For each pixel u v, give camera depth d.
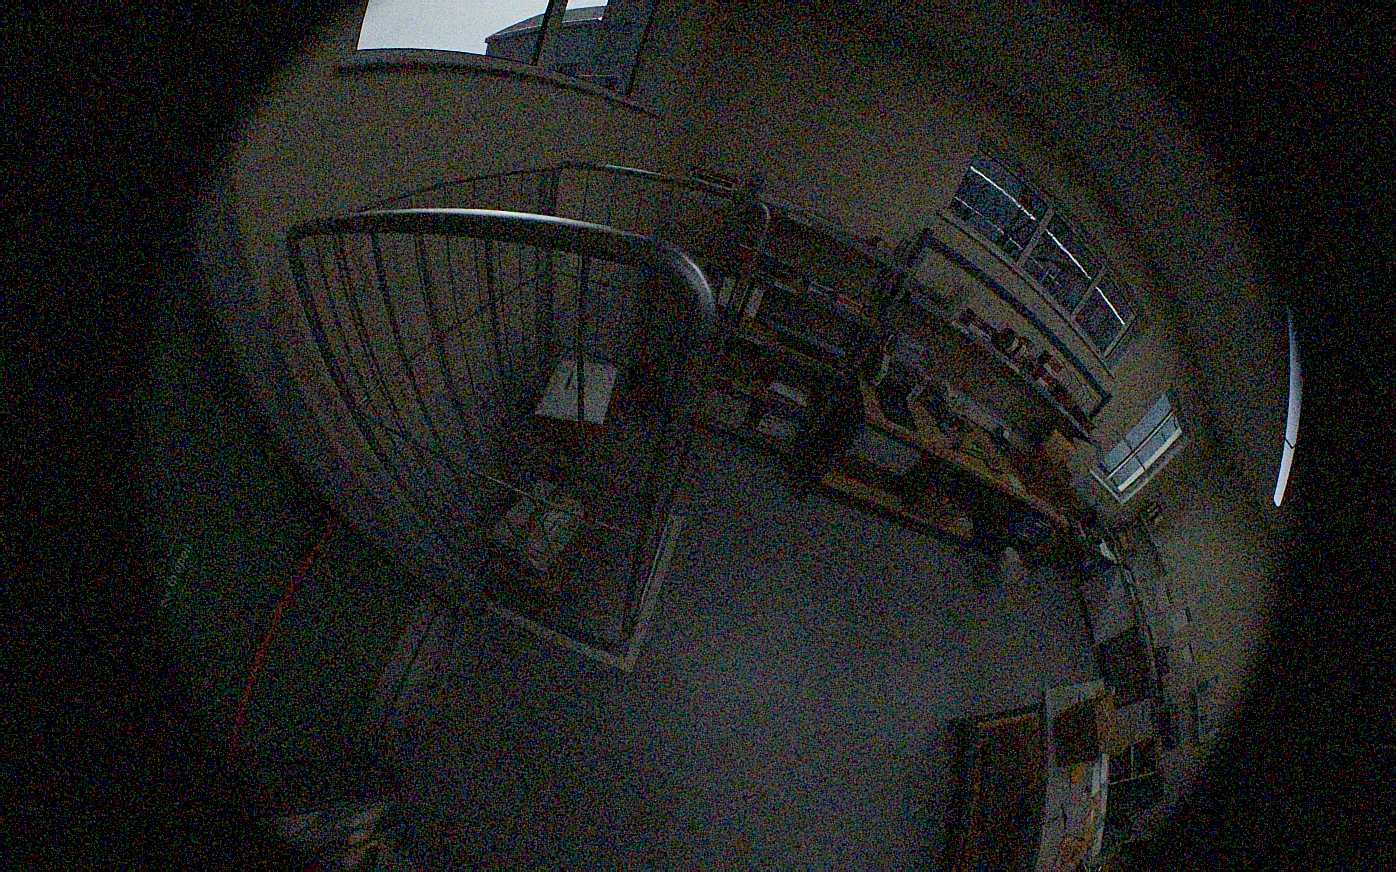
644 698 1.266
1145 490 1.921
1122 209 0.670
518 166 0.596
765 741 1.241
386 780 0.482
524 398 1.224
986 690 1.594
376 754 0.567
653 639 1.473
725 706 1.330
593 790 0.902
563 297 1.196
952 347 1.920
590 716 1.138
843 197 1.479
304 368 0.295
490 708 0.997
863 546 2.229
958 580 2.250
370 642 0.703
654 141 1.151
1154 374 1.213
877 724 1.376
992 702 1.526
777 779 1.108
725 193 0.699
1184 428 1.285
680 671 1.400
